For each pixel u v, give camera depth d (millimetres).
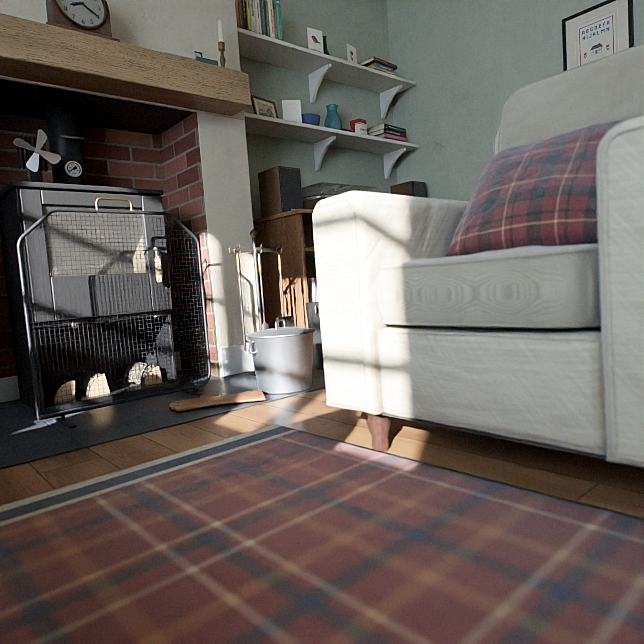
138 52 1952
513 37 3013
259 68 2983
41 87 1906
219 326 2383
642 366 703
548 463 1071
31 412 1909
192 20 2276
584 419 792
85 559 804
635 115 1147
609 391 741
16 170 2180
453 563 720
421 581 683
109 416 1754
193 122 2308
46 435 1565
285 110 2934
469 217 1185
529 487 961
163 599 684
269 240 2822
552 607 612
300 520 884
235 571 739
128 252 2315
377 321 1119
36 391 1655
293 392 1918
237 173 2435
